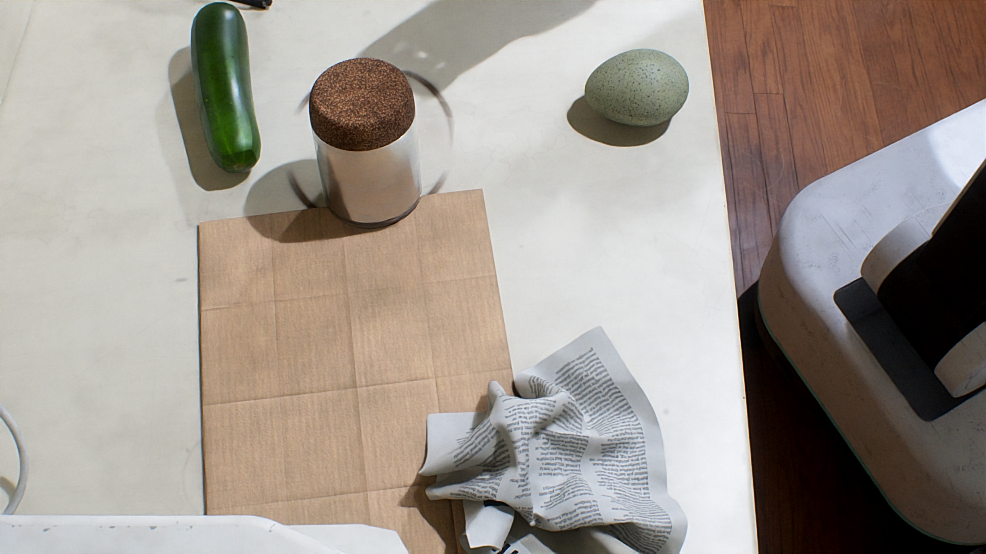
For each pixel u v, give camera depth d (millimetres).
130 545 403
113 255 836
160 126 897
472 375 787
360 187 804
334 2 964
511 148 888
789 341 1521
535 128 898
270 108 906
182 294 820
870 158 1540
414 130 800
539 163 882
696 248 845
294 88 916
